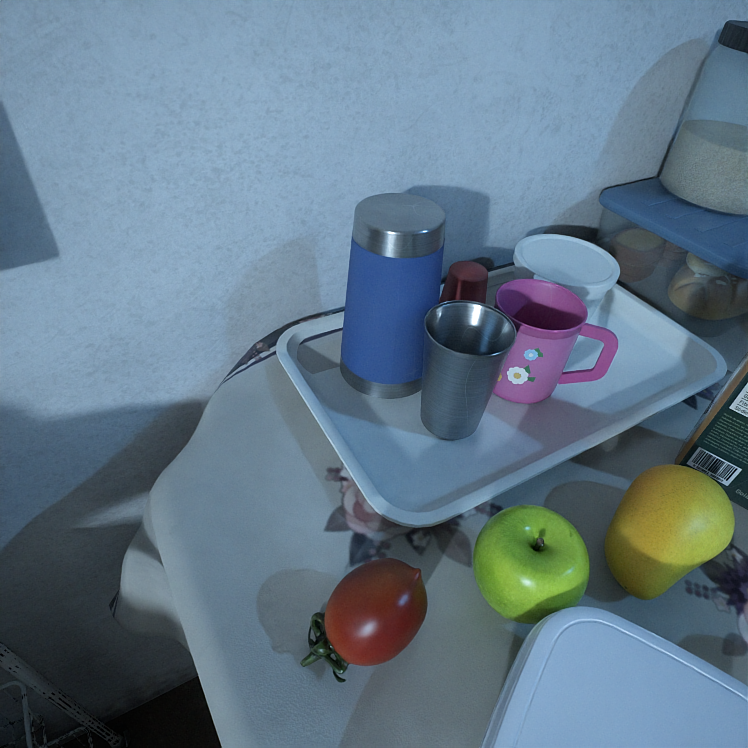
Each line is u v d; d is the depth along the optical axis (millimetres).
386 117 472
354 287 442
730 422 397
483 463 447
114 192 393
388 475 432
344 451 421
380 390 492
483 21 459
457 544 391
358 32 411
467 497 394
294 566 369
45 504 548
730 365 574
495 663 328
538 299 508
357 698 308
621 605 361
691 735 241
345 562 375
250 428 462
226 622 328
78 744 914
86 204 388
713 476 430
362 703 306
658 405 482
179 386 544
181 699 983
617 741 239
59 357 453
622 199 639
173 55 356
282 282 529
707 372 536
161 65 356
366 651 288
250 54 381
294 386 507
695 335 571
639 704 251
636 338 597
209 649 313
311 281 547
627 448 472
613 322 618
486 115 528
